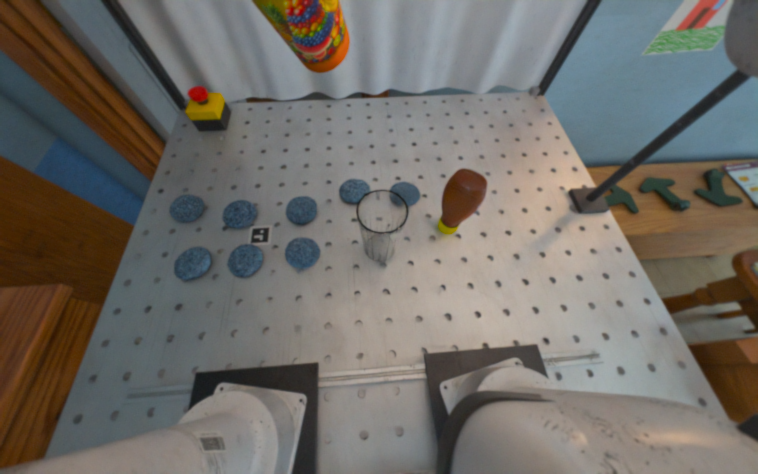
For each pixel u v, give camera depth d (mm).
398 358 414
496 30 589
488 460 102
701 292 807
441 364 387
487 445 108
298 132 640
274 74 634
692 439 122
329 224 523
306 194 556
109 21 836
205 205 540
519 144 630
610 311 451
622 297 463
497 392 150
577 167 599
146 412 378
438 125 656
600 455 116
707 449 119
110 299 451
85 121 851
